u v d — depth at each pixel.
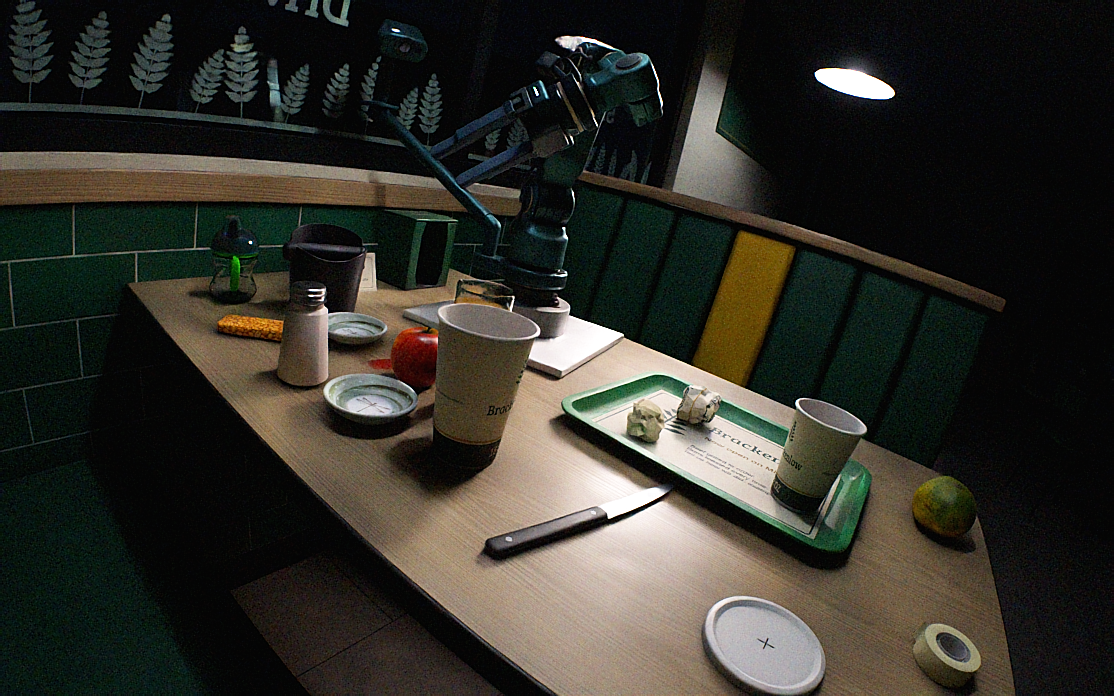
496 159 0.616
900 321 1.087
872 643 0.341
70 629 0.436
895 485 0.625
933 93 3.832
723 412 0.728
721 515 0.487
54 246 0.586
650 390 0.756
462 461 0.470
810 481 0.492
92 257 0.640
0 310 0.544
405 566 0.343
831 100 4.462
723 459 0.595
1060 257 4.686
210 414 0.903
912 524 0.531
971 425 3.806
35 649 0.392
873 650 0.334
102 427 0.731
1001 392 5.338
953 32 2.598
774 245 1.252
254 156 0.850
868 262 1.112
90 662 0.412
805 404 0.533
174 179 0.696
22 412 0.608
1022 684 1.124
